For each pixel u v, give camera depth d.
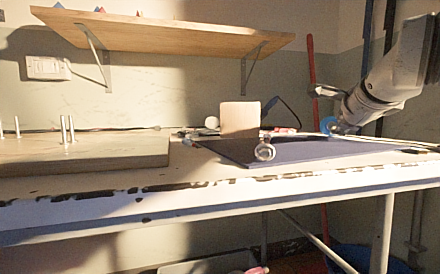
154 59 0.764
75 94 0.712
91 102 0.727
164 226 0.847
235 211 0.184
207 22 0.797
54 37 0.677
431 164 0.202
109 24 0.517
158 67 0.771
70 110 0.713
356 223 0.895
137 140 0.295
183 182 0.144
